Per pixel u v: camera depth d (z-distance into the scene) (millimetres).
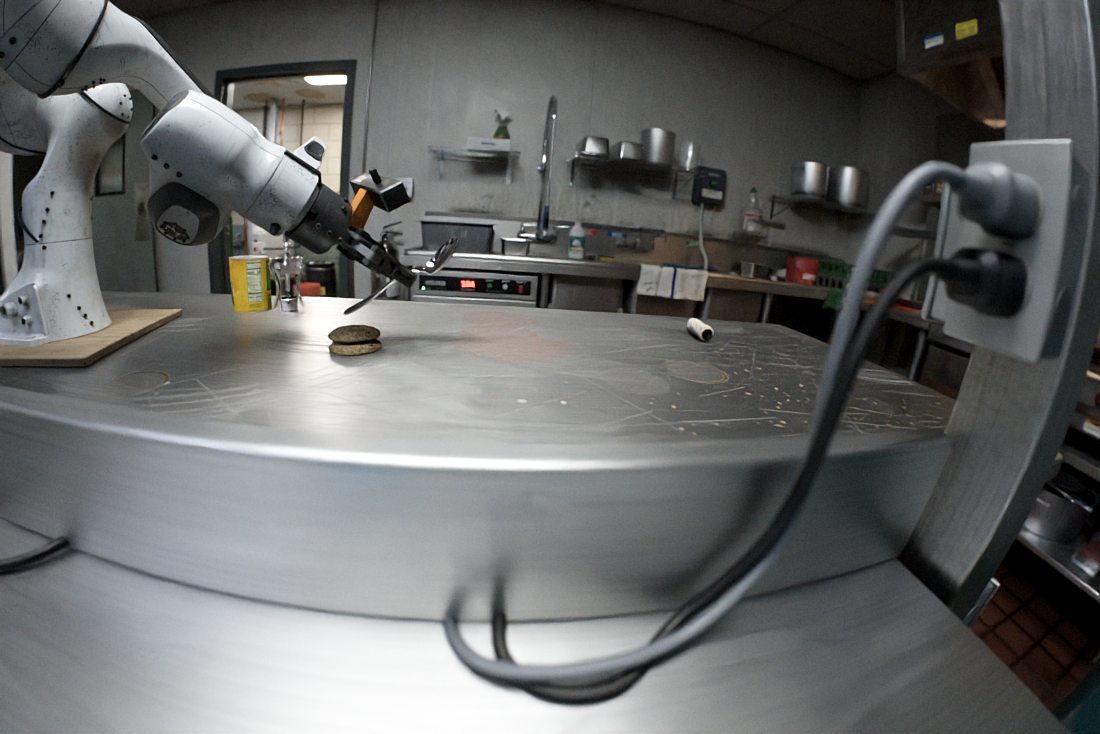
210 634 129
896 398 478
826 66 2321
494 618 159
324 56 2100
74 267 402
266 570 147
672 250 2596
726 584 155
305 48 2069
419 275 1888
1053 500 829
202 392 349
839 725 103
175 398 328
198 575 146
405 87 2214
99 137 376
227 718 97
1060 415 124
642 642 157
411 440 151
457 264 1868
